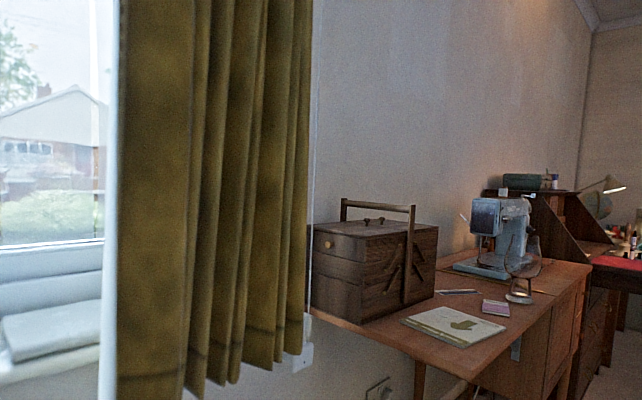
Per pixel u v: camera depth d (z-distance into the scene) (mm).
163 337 525
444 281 1171
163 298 521
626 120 3184
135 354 515
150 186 504
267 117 658
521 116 2160
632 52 3138
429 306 934
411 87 1286
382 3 1122
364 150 1133
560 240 1619
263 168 668
